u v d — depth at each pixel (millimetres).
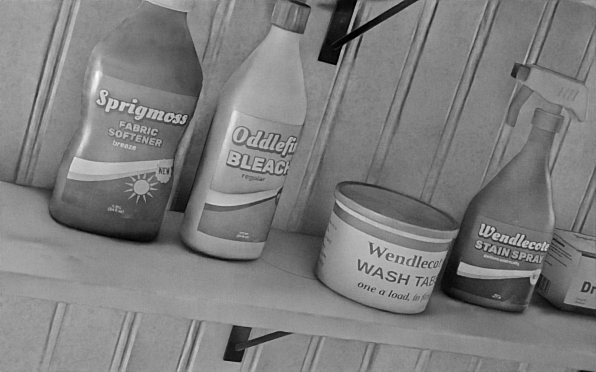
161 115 1124
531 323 1320
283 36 1159
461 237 1312
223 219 1175
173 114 1129
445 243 1206
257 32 1278
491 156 1457
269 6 1274
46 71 1201
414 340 1180
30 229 1102
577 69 1465
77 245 1100
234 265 1188
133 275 1070
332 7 1304
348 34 1281
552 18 1425
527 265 1315
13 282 990
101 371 1341
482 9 1381
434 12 1357
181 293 1064
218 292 1097
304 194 1369
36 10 1176
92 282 1022
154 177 1144
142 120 1120
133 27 1105
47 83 1205
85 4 1194
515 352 1238
